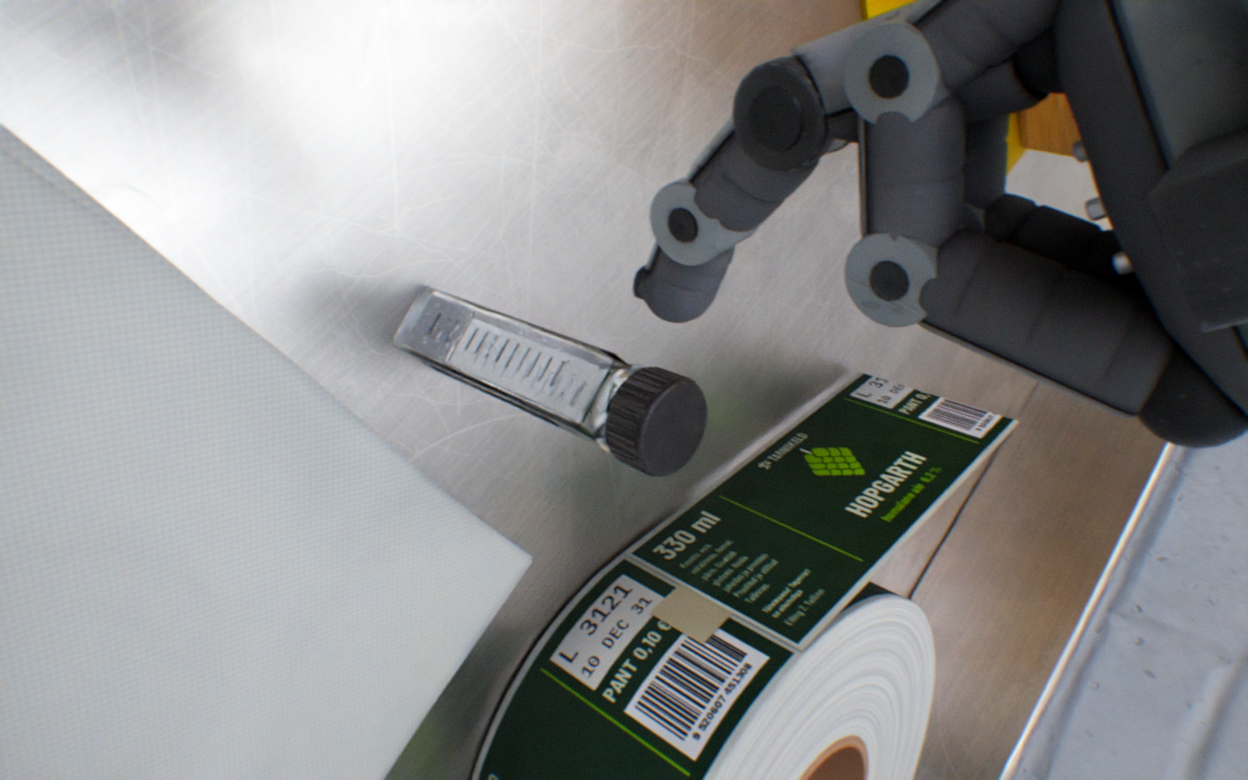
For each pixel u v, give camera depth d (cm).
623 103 28.1
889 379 47.5
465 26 23.2
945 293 12.6
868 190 12.9
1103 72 10.2
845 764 36.5
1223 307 8.1
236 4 19.0
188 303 19.6
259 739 24.1
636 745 28.2
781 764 29.8
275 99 20.2
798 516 34.9
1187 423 11.4
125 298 18.6
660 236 16.7
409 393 25.0
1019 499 60.0
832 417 40.8
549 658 31.3
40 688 19.6
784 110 13.9
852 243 40.8
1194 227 8.0
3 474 17.9
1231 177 7.7
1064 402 63.9
